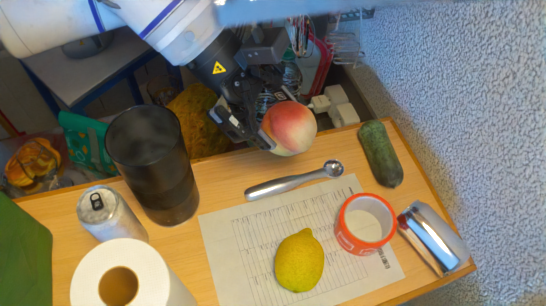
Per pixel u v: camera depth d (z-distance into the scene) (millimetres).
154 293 314
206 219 582
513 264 447
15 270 416
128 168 415
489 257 498
